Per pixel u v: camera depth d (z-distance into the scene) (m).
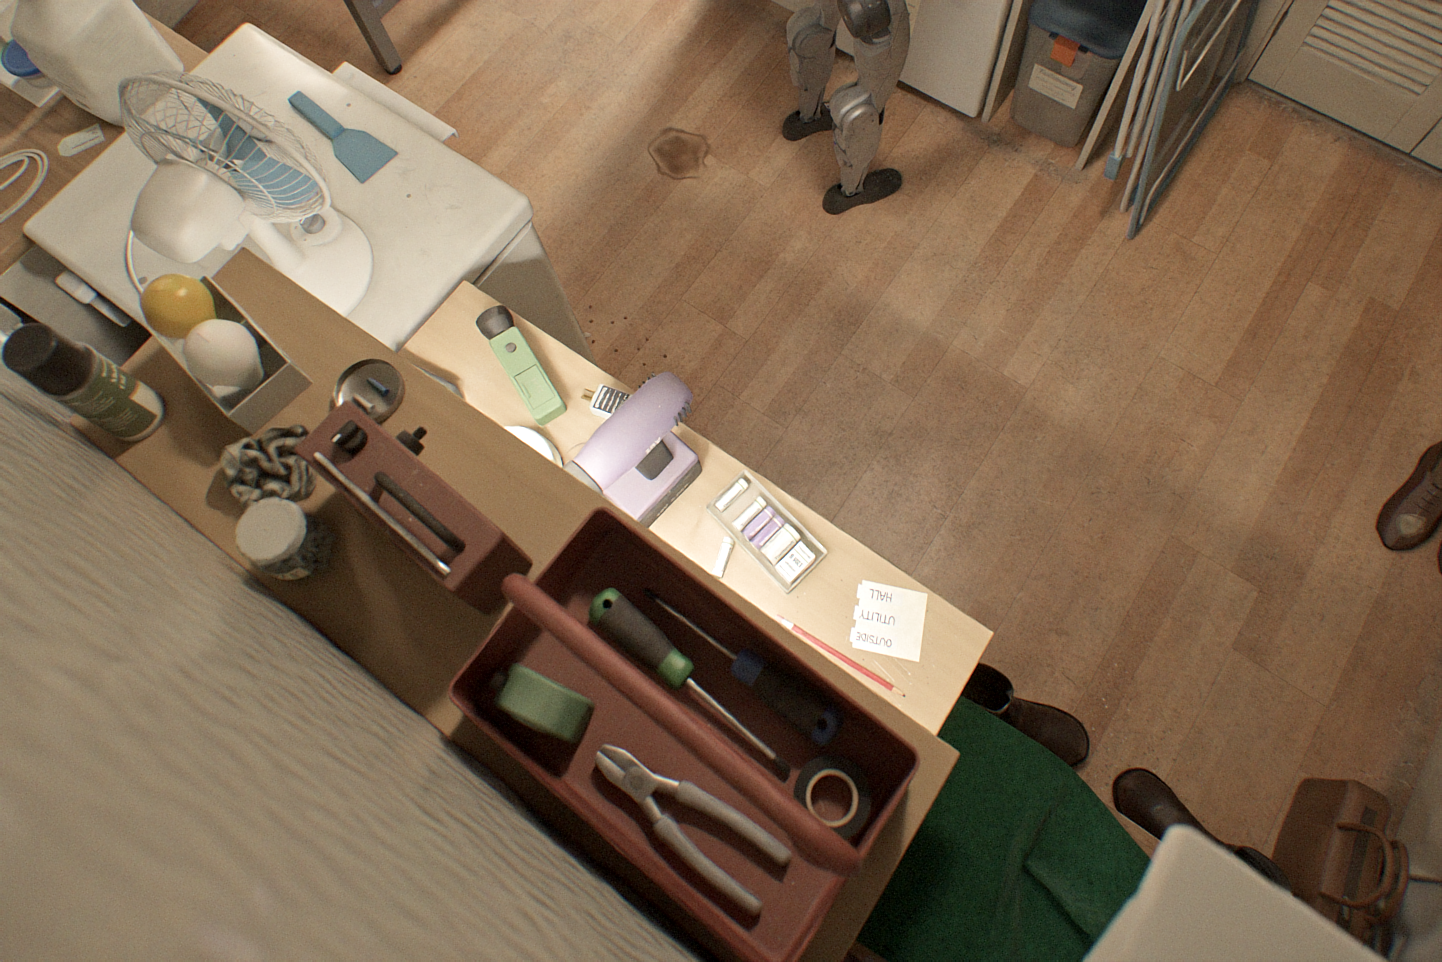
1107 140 2.599
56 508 0.642
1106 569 2.158
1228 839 1.943
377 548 0.961
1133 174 2.343
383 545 0.962
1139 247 2.470
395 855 0.480
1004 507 2.220
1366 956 0.385
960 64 2.460
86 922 0.259
